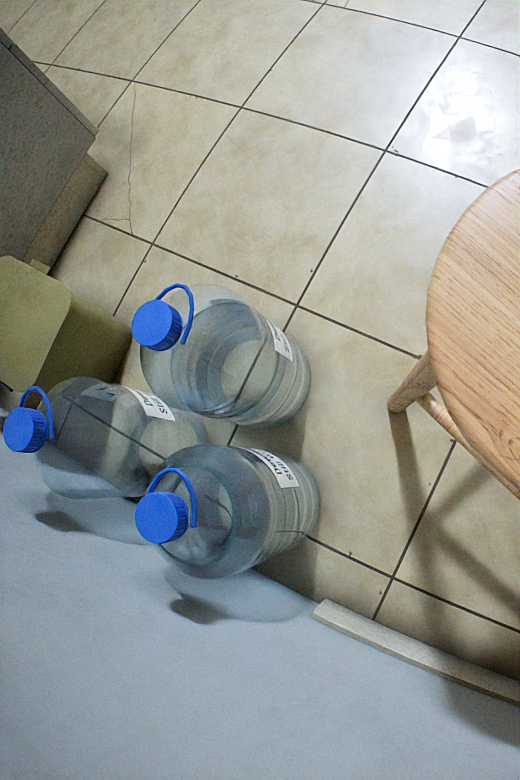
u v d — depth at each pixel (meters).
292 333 0.813
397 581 0.749
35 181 0.712
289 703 0.432
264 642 0.534
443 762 0.436
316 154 0.870
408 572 0.752
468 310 0.352
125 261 0.838
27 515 0.495
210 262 0.835
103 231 0.849
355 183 0.859
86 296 0.827
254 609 0.609
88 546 0.521
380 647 0.667
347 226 0.844
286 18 0.934
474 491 0.772
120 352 0.790
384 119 0.882
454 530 0.762
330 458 0.780
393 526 0.763
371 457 0.781
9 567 0.379
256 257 0.836
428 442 0.784
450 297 0.353
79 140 0.762
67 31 0.956
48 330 0.610
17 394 0.796
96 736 0.259
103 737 0.262
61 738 0.238
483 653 0.730
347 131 0.878
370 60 0.908
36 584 0.384
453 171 0.862
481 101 0.889
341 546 0.758
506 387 0.344
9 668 0.265
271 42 0.922
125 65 0.923
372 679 0.565
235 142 0.877
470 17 0.929
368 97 0.892
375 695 0.527
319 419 0.790
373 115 0.884
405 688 0.578
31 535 0.460
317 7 0.939
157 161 0.874
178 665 0.400
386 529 0.762
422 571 0.752
